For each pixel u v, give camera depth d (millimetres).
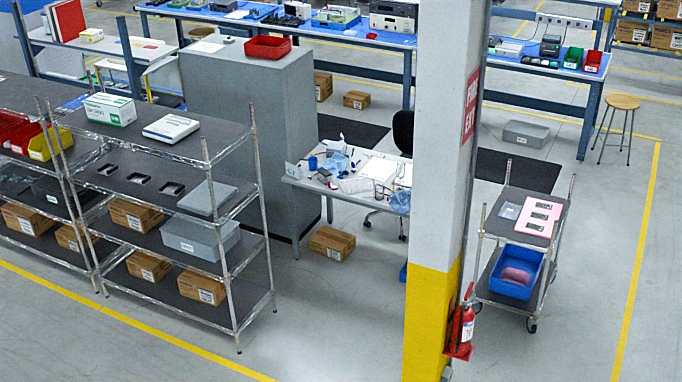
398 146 5159
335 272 4723
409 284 3011
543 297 4143
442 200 2669
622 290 4465
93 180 3892
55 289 4599
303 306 4420
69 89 4115
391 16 6429
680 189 5565
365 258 4855
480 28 2360
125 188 3804
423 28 2307
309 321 4294
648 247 4873
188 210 3591
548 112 6928
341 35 6463
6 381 3850
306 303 4445
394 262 4807
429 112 2479
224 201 3645
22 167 4850
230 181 3846
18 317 4347
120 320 4322
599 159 5938
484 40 2392
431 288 2958
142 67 4531
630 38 7223
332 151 4606
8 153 4220
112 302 4478
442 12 2241
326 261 4834
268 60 4312
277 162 4628
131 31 9635
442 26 2268
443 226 2738
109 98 3652
